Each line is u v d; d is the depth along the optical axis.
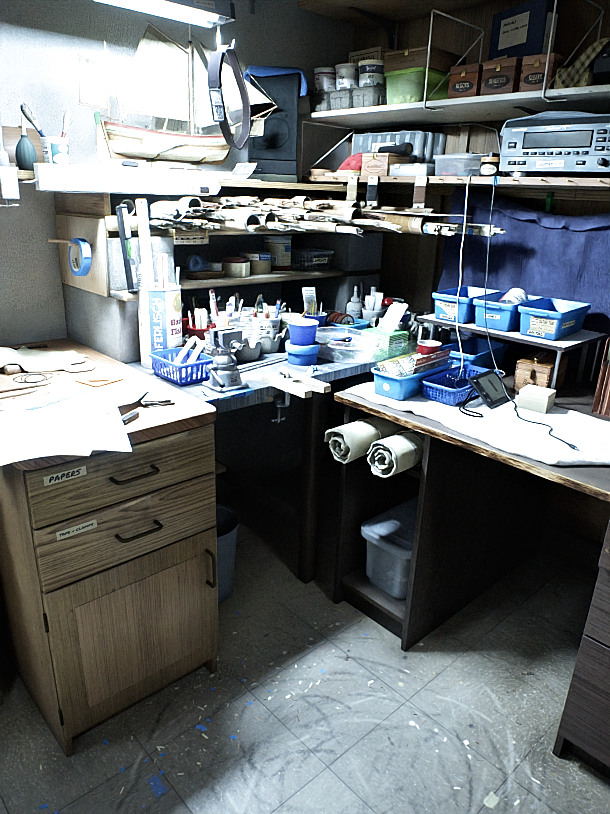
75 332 1.911
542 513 2.203
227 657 1.706
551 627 1.870
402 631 1.789
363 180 2.067
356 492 1.847
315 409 1.828
